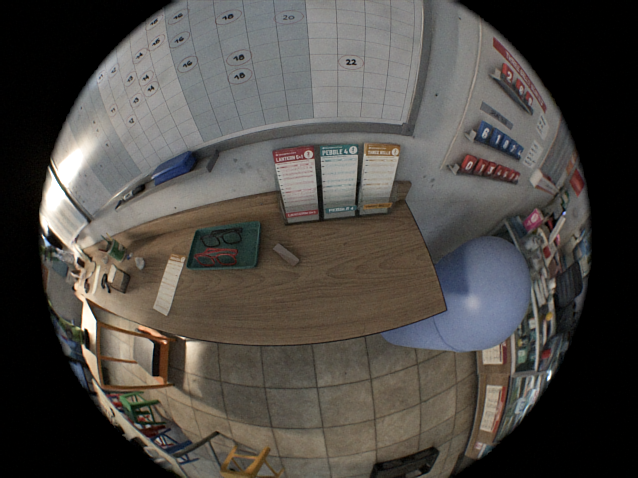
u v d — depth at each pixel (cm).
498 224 77.2
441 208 55.4
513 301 21.8
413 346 72.8
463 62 10.5
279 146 31.2
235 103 20.3
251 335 30.6
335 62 16.3
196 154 26.4
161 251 42.3
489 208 57.8
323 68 17.3
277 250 39.5
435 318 47.4
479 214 62.1
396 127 26.7
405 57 13.8
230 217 45.6
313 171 34.5
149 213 38.5
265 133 26.4
